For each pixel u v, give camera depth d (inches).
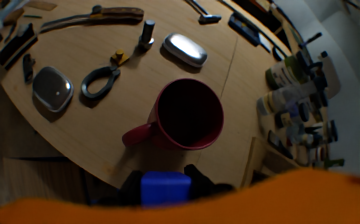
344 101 28.46
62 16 6.89
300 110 10.54
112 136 7.39
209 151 9.64
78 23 7.62
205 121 7.47
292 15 56.96
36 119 5.22
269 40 20.54
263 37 18.59
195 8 13.88
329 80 5.78
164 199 2.41
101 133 7.15
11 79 4.00
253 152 10.75
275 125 13.86
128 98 8.30
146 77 9.12
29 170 7.12
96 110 7.30
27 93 4.98
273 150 12.04
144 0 11.10
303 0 40.69
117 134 7.54
